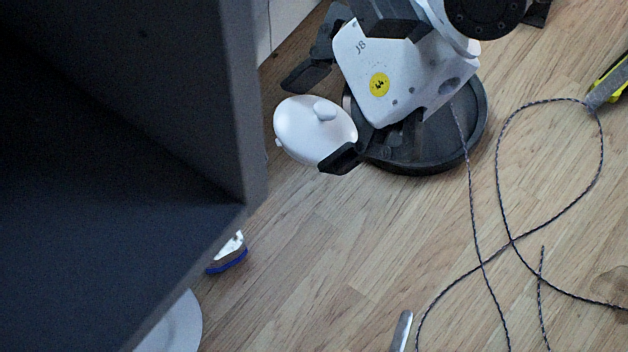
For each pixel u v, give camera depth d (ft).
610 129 3.698
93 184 1.595
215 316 3.319
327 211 3.519
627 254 3.443
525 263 3.412
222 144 1.430
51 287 1.506
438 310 3.336
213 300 3.348
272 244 3.453
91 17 1.383
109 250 1.538
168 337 3.261
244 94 1.294
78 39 1.496
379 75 2.459
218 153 1.473
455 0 2.127
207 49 1.199
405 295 3.362
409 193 3.557
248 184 1.522
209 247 1.542
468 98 3.700
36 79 1.696
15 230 1.553
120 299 1.497
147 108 1.532
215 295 3.357
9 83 1.691
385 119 2.451
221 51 1.175
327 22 2.664
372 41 2.484
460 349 3.268
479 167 3.612
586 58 3.860
